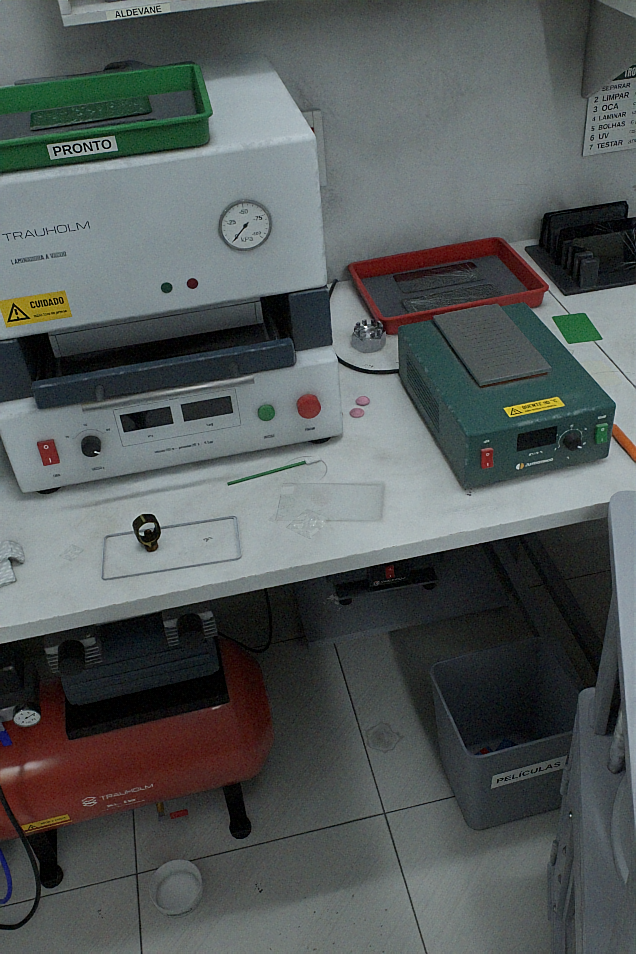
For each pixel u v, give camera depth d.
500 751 1.447
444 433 1.141
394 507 1.104
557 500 1.092
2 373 1.078
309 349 1.145
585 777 1.145
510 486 1.119
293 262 1.067
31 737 1.458
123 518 1.126
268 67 1.193
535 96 1.487
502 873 1.559
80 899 1.579
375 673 1.910
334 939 1.494
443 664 1.599
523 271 1.498
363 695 1.868
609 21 1.367
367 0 1.345
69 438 1.116
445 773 1.716
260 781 1.732
